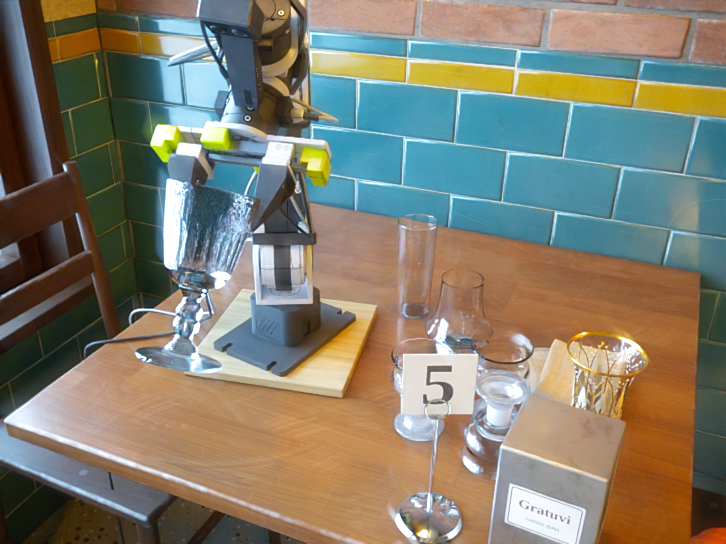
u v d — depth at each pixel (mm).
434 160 1405
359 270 1279
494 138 1339
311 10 1376
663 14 1148
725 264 1271
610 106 1237
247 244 1367
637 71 1195
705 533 1030
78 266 1470
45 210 1384
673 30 1148
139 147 1684
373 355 1047
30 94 1472
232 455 860
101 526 1727
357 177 1489
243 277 1252
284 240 956
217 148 671
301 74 709
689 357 1051
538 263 1310
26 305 1369
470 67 1301
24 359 1574
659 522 776
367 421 917
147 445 874
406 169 1437
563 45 1222
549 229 1372
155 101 1610
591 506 649
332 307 1119
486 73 1295
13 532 1644
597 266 1302
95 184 1669
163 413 927
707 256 1277
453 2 1267
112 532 1711
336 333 1062
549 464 652
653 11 1152
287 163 651
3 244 1313
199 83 1544
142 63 1581
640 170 1261
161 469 838
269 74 667
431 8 1285
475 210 1416
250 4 557
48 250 1654
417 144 1405
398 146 1423
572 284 1241
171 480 828
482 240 1393
